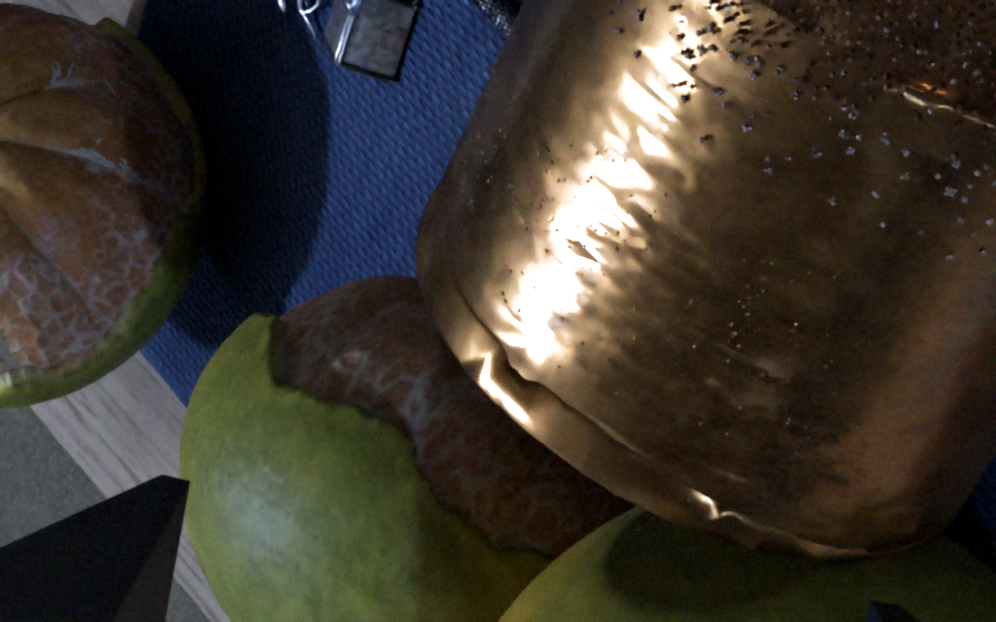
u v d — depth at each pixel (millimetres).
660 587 340
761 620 331
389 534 386
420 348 397
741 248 311
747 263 311
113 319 508
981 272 312
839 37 297
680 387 321
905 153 301
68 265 496
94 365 509
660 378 321
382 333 400
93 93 502
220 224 527
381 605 389
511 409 332
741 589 336
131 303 507
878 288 311
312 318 408
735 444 323
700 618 333
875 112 300
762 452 323
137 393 556
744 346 316
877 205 305
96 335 507
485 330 334
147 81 517
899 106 299
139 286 506
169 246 507
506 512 391
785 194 307
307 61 502
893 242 308
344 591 390
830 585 335
